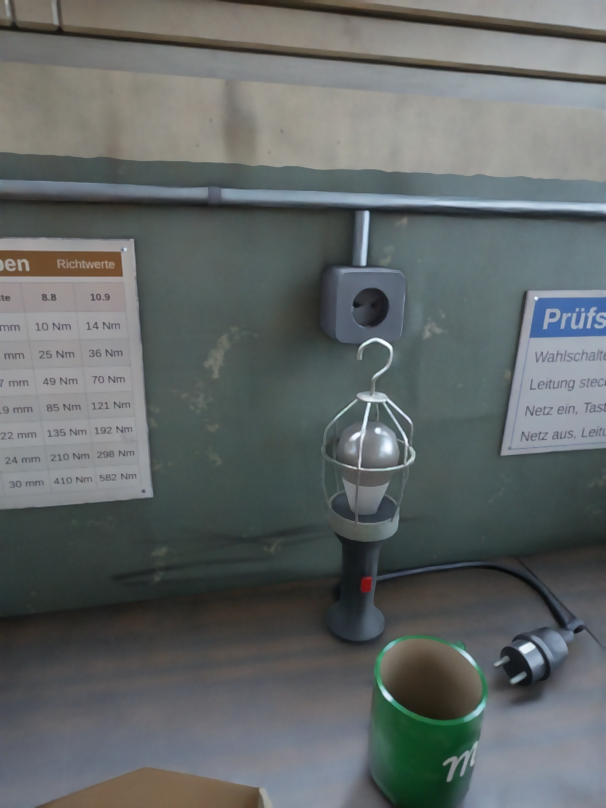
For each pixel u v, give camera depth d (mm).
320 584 622
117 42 524
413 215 563
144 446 580
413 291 591
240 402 591
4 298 502
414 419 646
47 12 497
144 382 558
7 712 454
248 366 579
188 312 547
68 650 519
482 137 551
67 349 529
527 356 645
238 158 509
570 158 578
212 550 647
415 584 626
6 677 488
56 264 502
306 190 531
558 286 627
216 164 506
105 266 511
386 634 550
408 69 588
